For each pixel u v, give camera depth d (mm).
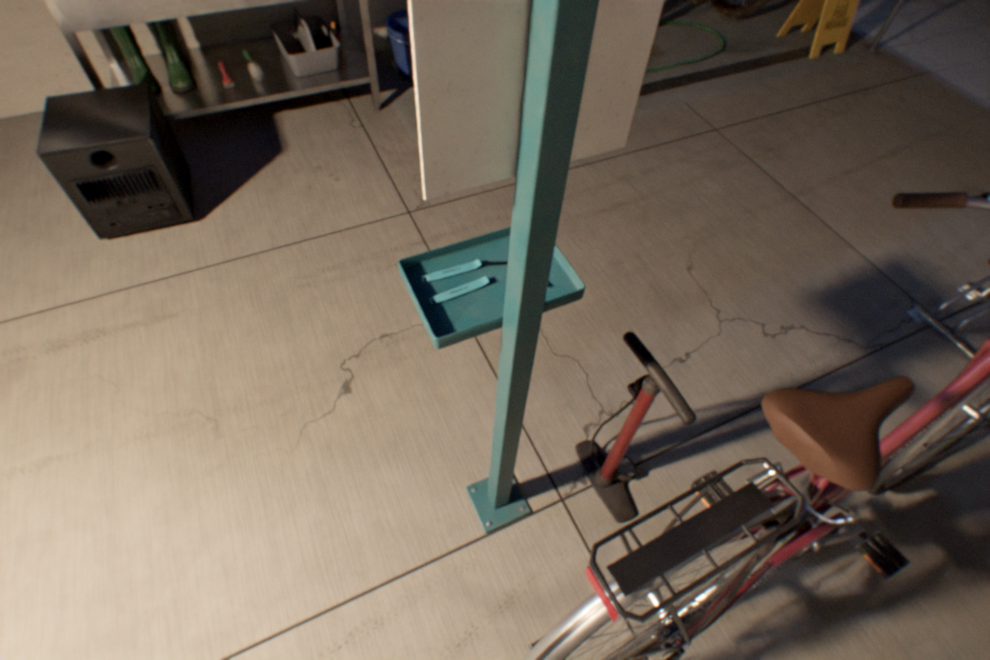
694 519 912
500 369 1080
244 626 1427
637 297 2181
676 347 2040
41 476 1639
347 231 2331
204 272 2155
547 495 1676
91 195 2040
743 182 2663
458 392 1880
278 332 1997
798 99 3158
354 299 2108
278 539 1562
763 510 921
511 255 825
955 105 3199
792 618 1500
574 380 1932
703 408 1887
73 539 1537
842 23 3386
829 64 3423
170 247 2228
